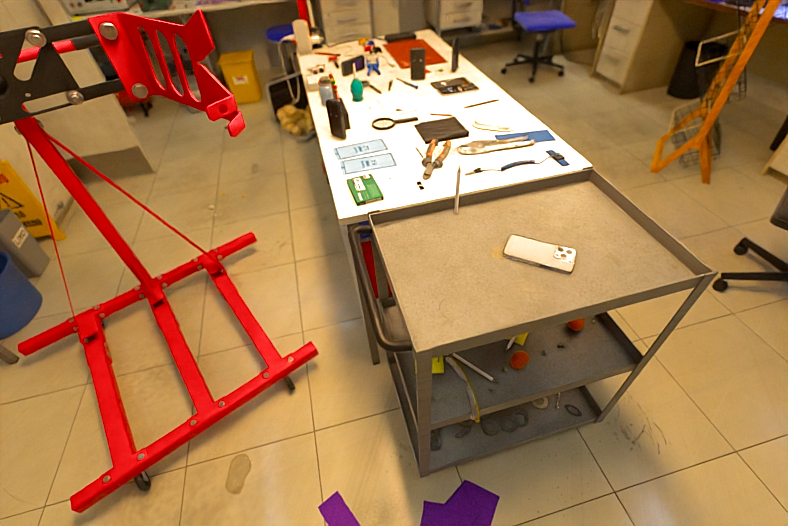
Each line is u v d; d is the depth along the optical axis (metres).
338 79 1.728
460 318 0.770
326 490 1.285
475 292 0.814
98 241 2.283
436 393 1.016
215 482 1.322
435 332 0.751
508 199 1.029
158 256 2.158
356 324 1.754
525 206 1.005
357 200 1.059
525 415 1.291
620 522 1.176
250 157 2.870
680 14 2.898
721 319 1.656
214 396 1.546
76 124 2.447
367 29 3.370
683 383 1.468
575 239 0.908
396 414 1.453
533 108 3.159
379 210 0.965
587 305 0.730
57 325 1.687
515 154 1.201
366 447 1.375
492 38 4.343
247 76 3.414
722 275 1.724
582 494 1.233
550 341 1.104
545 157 1.179
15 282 1.810
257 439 1.417
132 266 1.685
